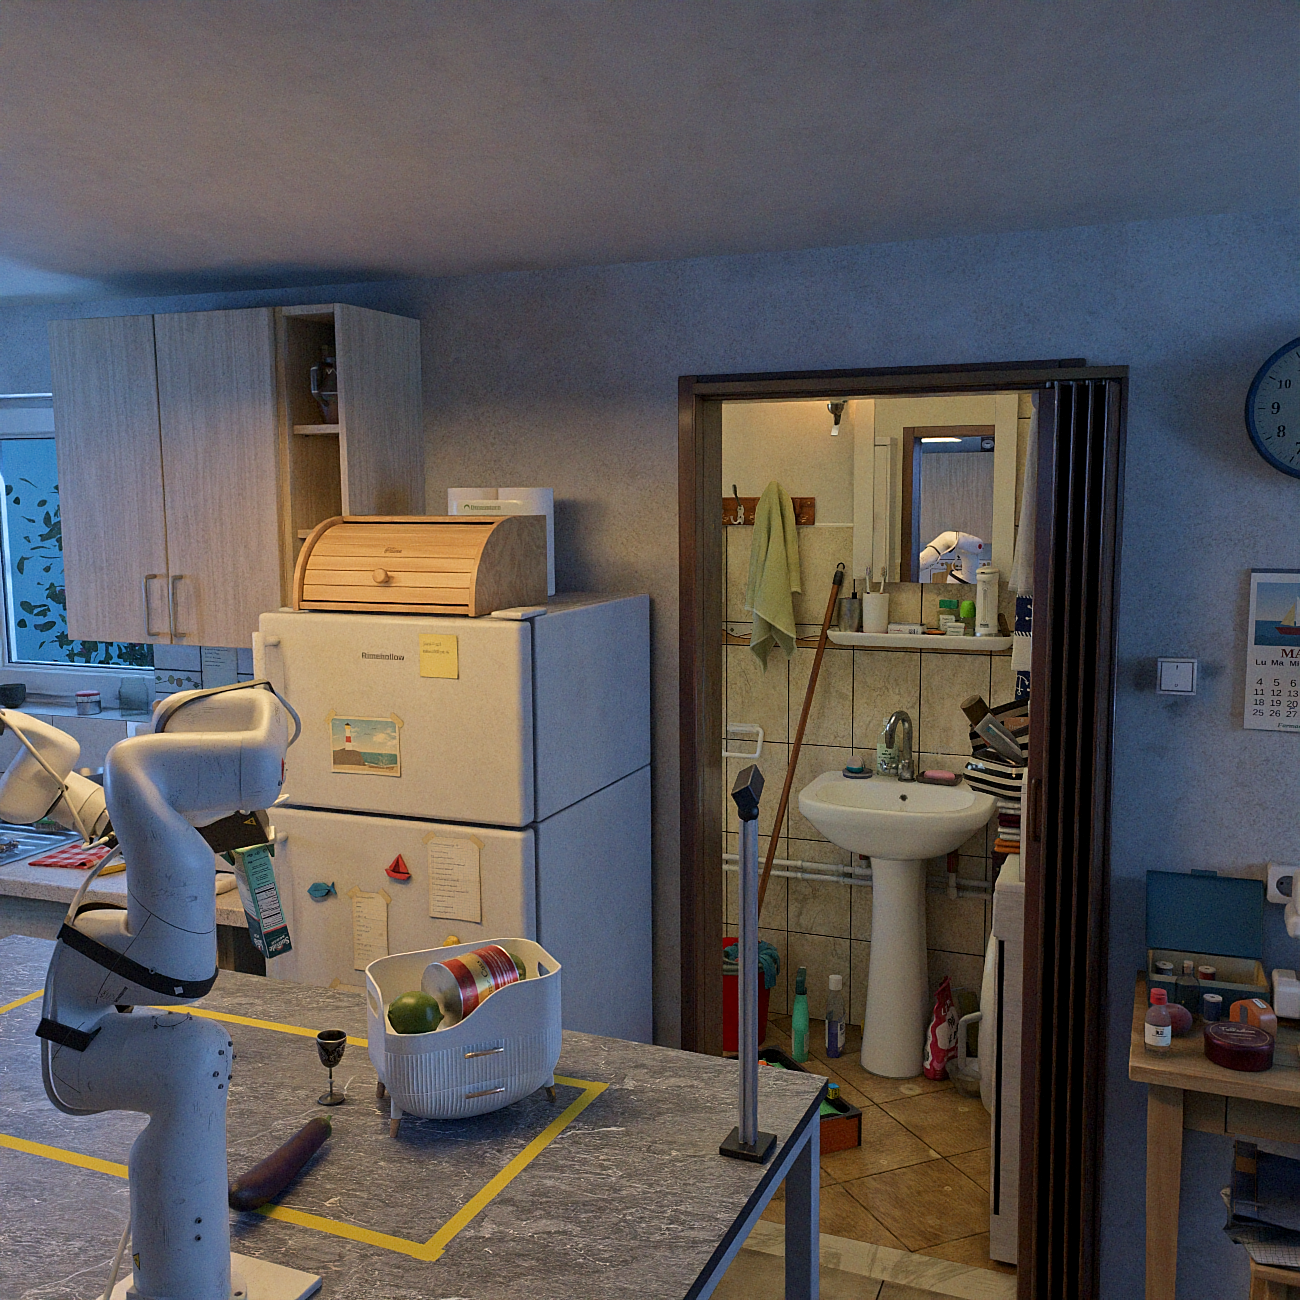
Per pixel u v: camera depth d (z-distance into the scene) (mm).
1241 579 2373
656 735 2841
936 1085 3674
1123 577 2447
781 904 4124
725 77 1511
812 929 4095
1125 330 2397
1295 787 2380
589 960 2554
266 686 1526
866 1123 3458
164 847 1303
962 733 3849
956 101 1616
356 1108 1843
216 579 2839
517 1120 1802
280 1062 1993
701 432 2710
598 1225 1548
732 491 4033
